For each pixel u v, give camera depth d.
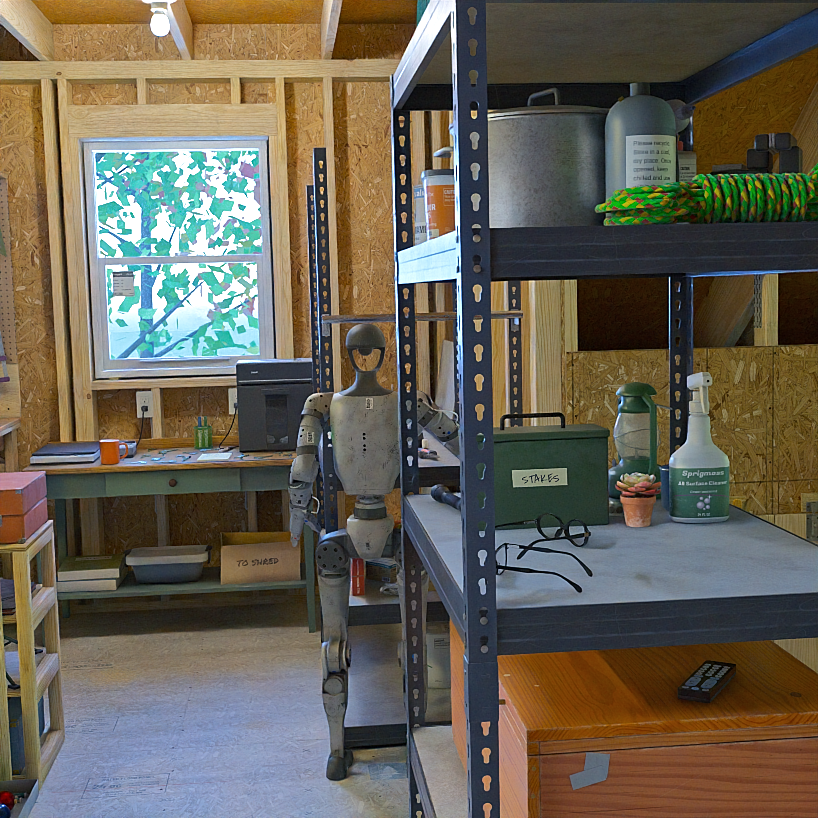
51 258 5.210
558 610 1.567
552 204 1.736
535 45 2.006
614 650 1.974
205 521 5.535
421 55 1.860
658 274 2.462
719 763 1.662
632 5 1.737
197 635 4.979
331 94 5.265
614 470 2.360
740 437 3.551
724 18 1.837
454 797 2.151
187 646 4.826
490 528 1.543
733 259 1.544
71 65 5.139
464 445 1.529
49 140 5.160
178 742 3.788
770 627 1.600
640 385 2.337
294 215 5.439
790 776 1.675
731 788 1.668
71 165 5.180
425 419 3.378
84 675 4.487
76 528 5.396
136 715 4.043
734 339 3.851
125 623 5.191
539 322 3.465
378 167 5.457
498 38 1.943
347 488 3.375
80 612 5.377
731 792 1.669
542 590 1.651
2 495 3.383
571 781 1.641
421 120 5.317
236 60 5.209
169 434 5.478
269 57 5.358
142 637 4.970
